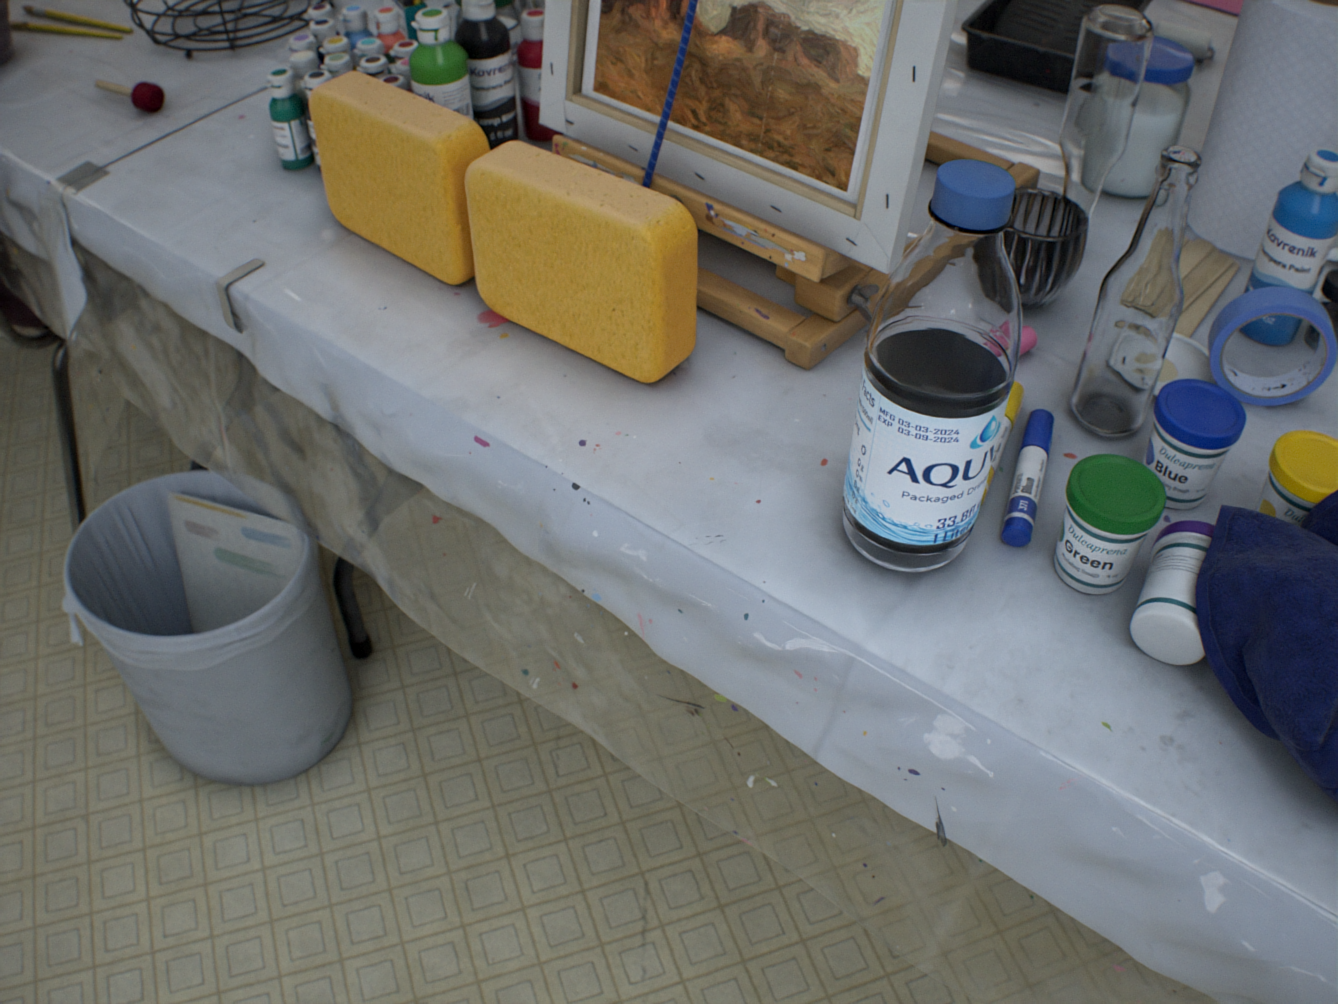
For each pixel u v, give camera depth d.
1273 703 0.629
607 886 1.383
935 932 1.334
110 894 1.364
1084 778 0.654
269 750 1.428
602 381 0.901
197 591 1.513
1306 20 0.871
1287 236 0.867
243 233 1.063
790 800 1.464
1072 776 0.657
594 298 0.866
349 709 1.541
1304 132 0.931
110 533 1.407
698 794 1.472
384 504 1.517
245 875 1.388
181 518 1.453
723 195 0.906
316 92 0.968
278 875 1.389
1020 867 0.713
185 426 1.978
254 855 1.408
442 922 1.349
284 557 1.427
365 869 1.397
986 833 0.713
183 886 1.375
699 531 0.789
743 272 1.003
